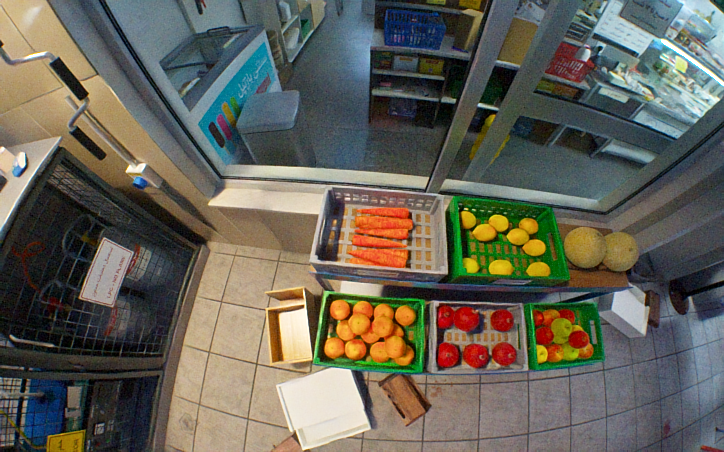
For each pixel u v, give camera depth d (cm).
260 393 107.2
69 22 26.0
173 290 120.5
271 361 95.8
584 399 102.6
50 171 46.2
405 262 65.9
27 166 41.8
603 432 91.4
